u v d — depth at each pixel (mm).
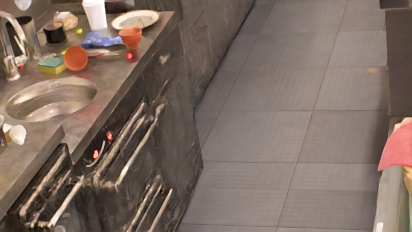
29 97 3061
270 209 3705
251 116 4466
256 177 3945
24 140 2461
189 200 3862
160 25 3384
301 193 3776
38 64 3144
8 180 2275
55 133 2483
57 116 3097
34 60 3258
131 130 3009
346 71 4757
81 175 2647
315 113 4391
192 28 4381
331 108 4411
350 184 3780
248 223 3639
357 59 4869
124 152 2949
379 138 4083
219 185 3933
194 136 3718
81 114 2801
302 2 5760
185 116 3603
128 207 2983
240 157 4122
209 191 3902
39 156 2391
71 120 2773
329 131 4211
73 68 3114
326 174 3879
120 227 2915
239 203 3781
